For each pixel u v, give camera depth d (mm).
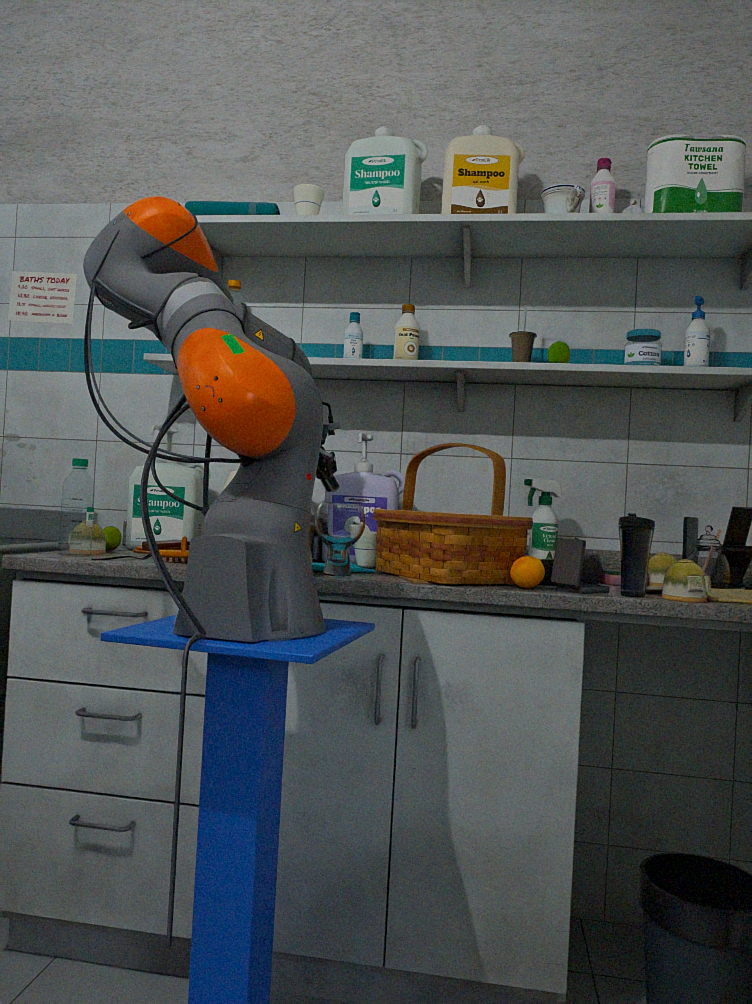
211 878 1172
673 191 1803
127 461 2189
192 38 2195
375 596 1546
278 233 1943
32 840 1632
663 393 1966
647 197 1852
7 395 2252
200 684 1581
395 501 1901
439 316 2059
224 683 1175
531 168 2039
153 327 1283
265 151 2154
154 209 1313
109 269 1311
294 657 1025
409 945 1504
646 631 1961
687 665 1944
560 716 1468
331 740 1536
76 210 2229
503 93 2055
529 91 2044
